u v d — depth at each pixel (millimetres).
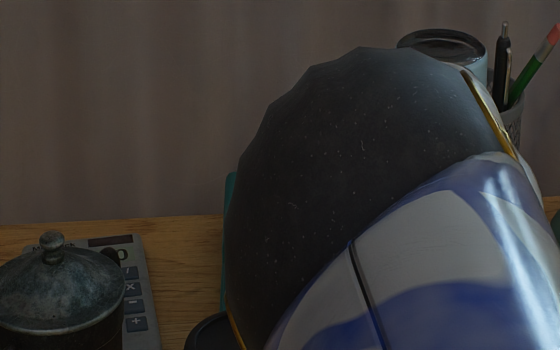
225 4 1013
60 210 1054
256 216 297
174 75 1020
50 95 1025
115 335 753
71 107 1020
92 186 1034
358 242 260
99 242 960
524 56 1055
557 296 242
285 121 302
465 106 299
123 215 1053
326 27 1028
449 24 1040
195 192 1045
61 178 1045
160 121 1038
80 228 1005
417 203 261
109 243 959
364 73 300
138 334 866
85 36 997
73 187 1042
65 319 729
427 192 264
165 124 1037
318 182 289
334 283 255
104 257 783
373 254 252
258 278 297
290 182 292
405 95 295
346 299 249
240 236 303
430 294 237
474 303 233
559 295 243
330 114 294
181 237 995
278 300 293
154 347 859
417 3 1025
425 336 229
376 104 293
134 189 1053
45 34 1010
